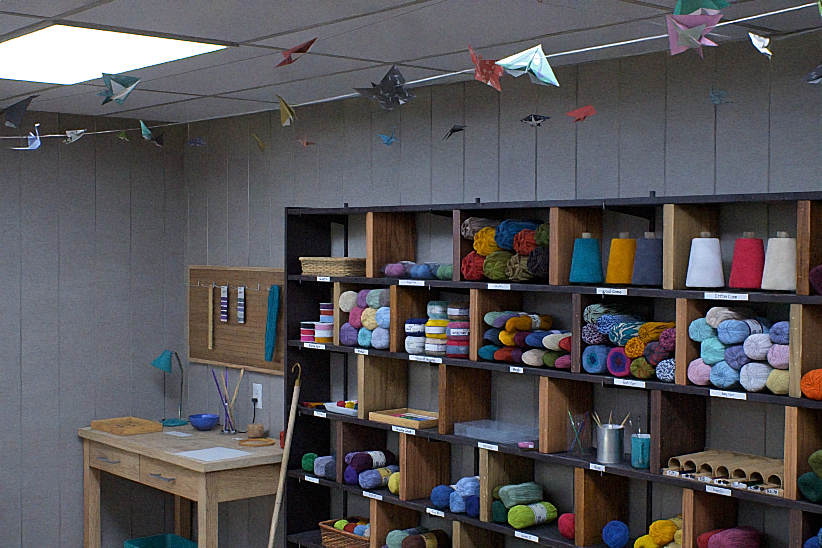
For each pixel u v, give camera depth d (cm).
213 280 590.1
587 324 377.4
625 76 392.4
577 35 353.2
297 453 507.9
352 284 479.7
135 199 598.3
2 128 553.5
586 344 380.0
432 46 373.8
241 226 574.3
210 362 592.7
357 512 506.9
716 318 340.7
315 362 512.9
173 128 611.2
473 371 436.2
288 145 542.8
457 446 457.9
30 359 564.8
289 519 506.0
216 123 590.7
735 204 354.8
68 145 574.6
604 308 376.5
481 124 445.3
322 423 516.1
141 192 600.4
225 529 589.4
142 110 558.6
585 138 406.1
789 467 321.2
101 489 590.0
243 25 339.0
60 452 575.6
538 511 404.2
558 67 414.5
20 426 562.4
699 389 342.7
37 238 565.7
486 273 408.2
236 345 574.6
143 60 399.2
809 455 323.7
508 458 417.9
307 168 531.6
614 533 375.2
